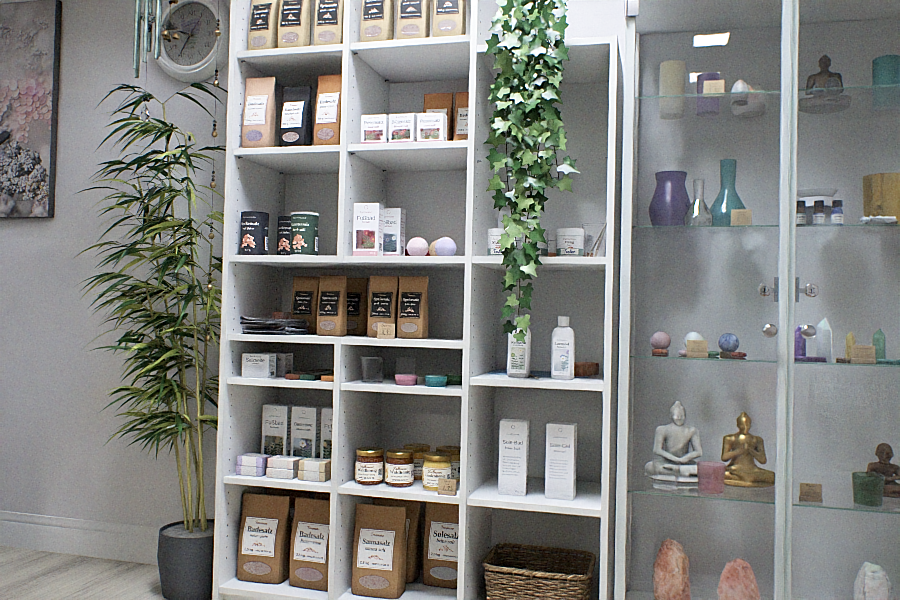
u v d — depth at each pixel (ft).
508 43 6.582
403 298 7.325
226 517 7.526
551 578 7.477
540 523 7.747
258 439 8.101
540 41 6.510
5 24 9.538
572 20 7.835
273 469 7.442
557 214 7.792
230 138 7.508
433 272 8.112
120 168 8.600
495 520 7.866
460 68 7.728
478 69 6.981
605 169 7.681
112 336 9.142
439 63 7.589
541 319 7.803
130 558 8.962
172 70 8.875
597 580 7.586
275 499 7.663
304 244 7.436
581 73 7.446
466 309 6.847
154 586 8.193
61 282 9.351
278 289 8.468
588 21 7.793
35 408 9.397
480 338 7.243
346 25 7.225
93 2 9.348
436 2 7.109
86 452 9.189
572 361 6.878
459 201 8.061
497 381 6.788
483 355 7.378
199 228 8.881
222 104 8.849
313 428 7.888
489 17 7.379
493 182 6.611
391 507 7.352
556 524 7.705
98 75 9.299
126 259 9.123
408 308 7.287
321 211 8.463
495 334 7.897
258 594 7.311
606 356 6.521
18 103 9.452
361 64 7.524
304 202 8.519
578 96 7.771
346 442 7.324
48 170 9.309
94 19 9.337
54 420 9.320
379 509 7.375
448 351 8.045
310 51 7.347
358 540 7.318
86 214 9.286
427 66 7.690
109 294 9.170
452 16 7.070
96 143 9.278
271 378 7.503
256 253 7.493
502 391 7.885
